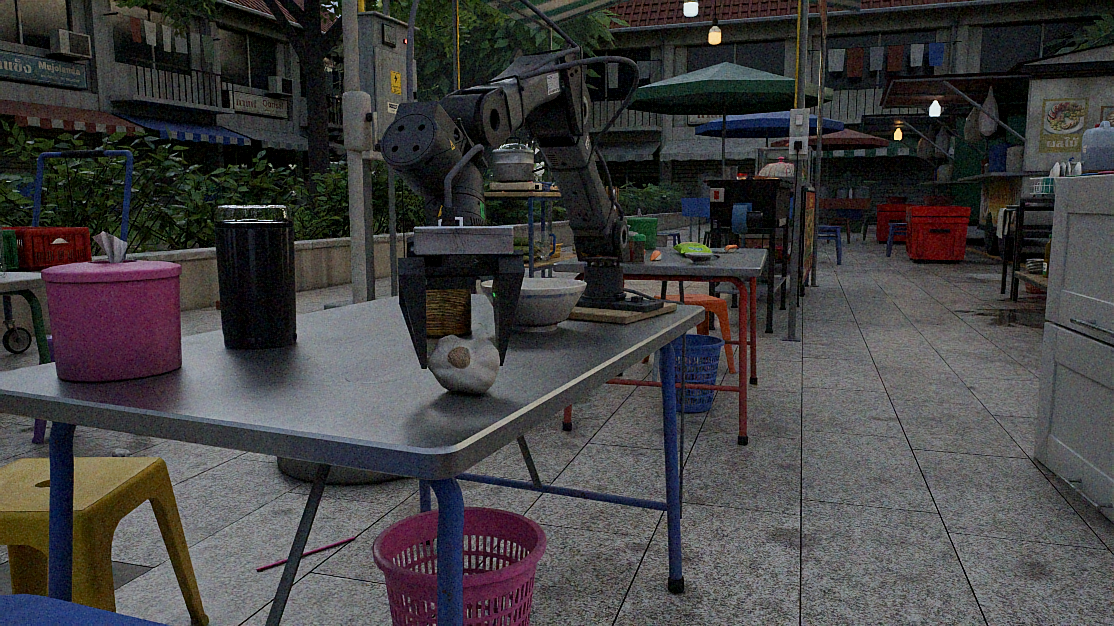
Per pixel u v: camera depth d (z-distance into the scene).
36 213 3.758
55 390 0.789
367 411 0.708
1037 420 2.176
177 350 0.881
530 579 1.156
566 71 1.010
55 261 3.364
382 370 0.879
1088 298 1.890
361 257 2.123
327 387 0.800
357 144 2.060
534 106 0.943
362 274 2.130
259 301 0.995
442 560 0.693
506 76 0.955
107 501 1.105
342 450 0.633
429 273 0.791
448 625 0.695
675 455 1.394
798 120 3.839
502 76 0.958
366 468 0.626
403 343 1.044
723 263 2.342
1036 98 8.169
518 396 0.762
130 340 0.826
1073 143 8.110
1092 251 1.890
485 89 0.875
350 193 2.099
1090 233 1.903
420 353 0.763
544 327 1.135
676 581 1.437
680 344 2.814
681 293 2.961
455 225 0.779
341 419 0.683
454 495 0.691
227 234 0.982
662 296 2.506
